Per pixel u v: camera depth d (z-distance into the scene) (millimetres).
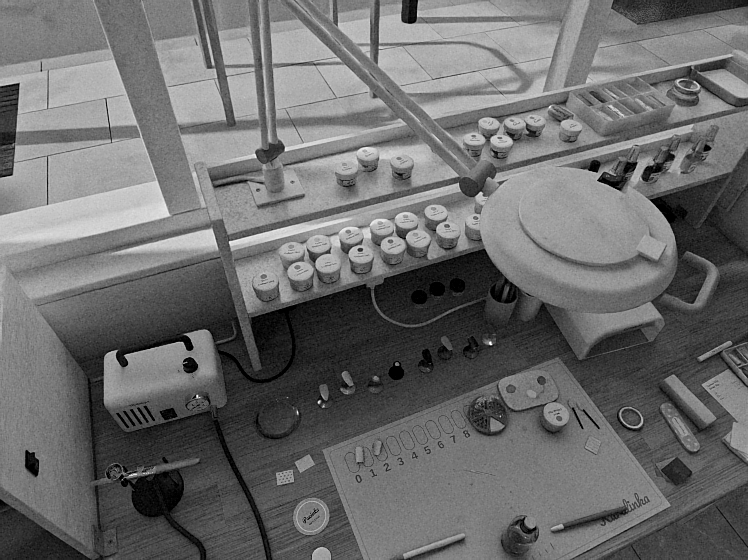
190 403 817
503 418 888
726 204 1174
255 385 928
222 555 749
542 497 809
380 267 893
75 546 679
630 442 871
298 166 795
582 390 932
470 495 809
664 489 821
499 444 864
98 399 903
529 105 903
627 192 496
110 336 940
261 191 748
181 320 981
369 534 770
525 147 838
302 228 920
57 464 681
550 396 916
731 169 1086
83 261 872
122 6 647
